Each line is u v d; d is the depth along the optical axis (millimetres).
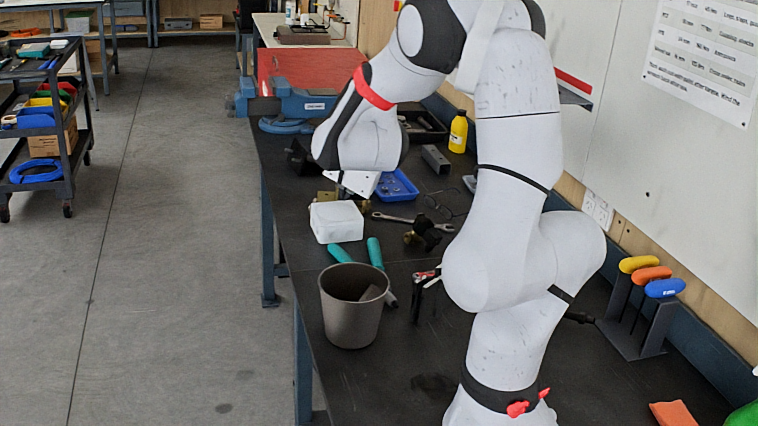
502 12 763
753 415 837
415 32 743
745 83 930
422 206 1647
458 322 1200
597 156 1359
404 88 942
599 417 986
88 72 4650
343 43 3550
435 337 1152
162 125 4595
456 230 1541
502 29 739
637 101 1208
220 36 7679
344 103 1011
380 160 1118
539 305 803
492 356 815
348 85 1002
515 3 782
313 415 1887
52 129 2931
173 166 3924
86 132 3788
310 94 2072
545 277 737
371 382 1029
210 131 4545
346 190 1354
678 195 1116
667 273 1113
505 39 702
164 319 2522
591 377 1077
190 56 6625
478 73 730
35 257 2834
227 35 7757
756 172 928
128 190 3565
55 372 2161
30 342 2289
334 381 1023
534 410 855
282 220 1513
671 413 970
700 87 1032
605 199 1343
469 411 866
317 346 1101
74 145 3599
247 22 5123
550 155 717
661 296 1075
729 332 1048
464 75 737
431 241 1398
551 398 1023
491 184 734
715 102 1001
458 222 1581
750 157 938
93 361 2243
